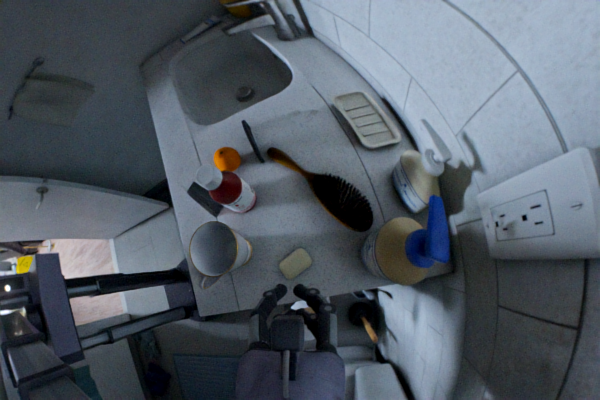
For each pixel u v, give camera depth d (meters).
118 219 1.536
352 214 0.235
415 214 0.176
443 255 0.067
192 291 1.337
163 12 0.163
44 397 0.181
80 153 0.851
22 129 0.501
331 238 0.274
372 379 0.486
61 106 0.460
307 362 0.132
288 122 0.261
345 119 0.192
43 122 0.466
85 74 0.384
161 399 2.017
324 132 0.231
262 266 0.354
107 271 2.206
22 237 1.265
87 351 1.653
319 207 0.275
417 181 0.119
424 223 0.168
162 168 1.239
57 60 0.248
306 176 0.265
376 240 0.159
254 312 0.211
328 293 0.292
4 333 0.340
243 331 1.336
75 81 0.378
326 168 0.251
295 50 0.173
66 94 0.404
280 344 0.099
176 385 1.830
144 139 0.908
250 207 0.330
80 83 0.398
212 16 0.181
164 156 0.436
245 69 0.374
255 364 0.153
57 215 1.145
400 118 0.119
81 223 1.407
